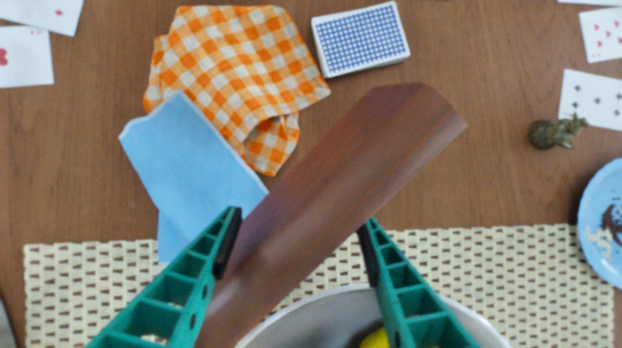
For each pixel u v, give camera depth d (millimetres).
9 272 313
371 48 334
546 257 367
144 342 64
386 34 336
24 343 314
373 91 136
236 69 312
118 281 322
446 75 360
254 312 96
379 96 120
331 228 90
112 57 325
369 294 288
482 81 364
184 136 315
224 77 305
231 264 109
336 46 330
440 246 355
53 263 316
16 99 316
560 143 341
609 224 374
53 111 319
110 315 321
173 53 308
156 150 309
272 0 342
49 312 315
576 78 375
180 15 314
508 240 363
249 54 328
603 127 378
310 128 344
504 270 363
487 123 364
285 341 298
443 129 84
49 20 319
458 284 357
